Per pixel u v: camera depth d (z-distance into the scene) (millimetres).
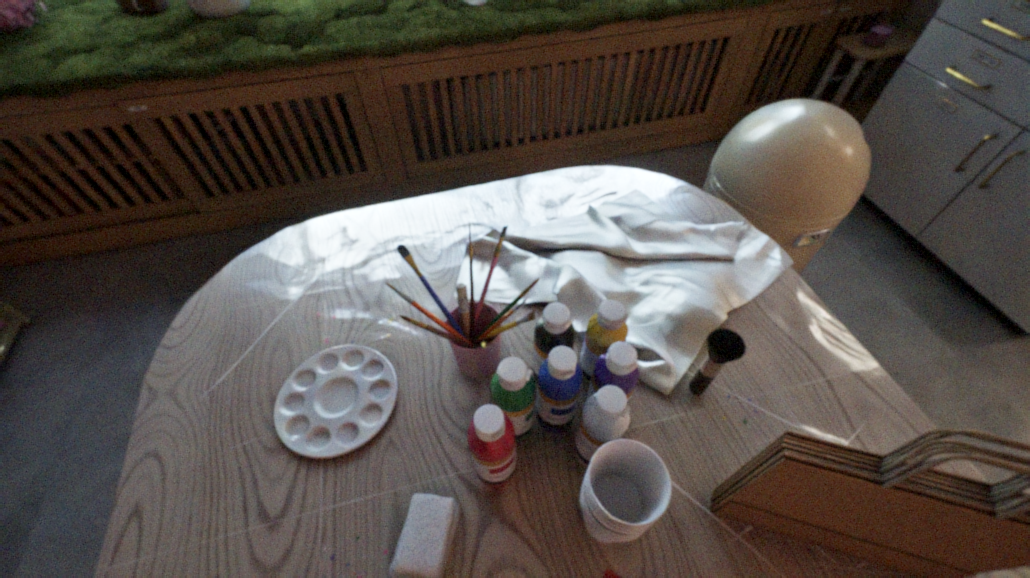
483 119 1982
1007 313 1541
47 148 1545
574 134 2041
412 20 1643
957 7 1496
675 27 1784
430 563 497
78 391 1481
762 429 618
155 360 694
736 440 609
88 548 1206
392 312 744
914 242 1837
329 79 1583
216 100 1541
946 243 1668
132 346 1582
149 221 1822
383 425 620
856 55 1892
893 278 1739
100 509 1263
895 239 1864
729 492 502
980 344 1559
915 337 1577
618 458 470
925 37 1597
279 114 2065
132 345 1585
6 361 1552
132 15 1683
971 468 587
